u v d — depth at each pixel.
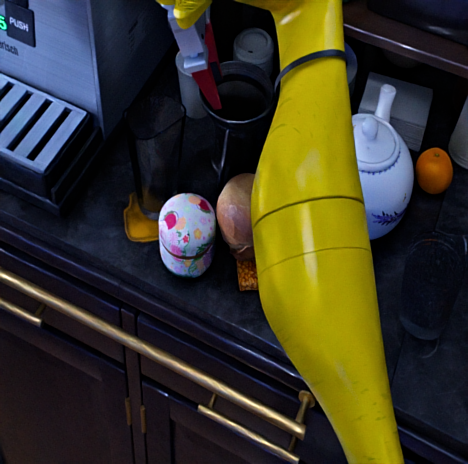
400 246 1.153
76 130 1.162
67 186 1.142
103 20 1.112
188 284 1.091
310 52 0.595
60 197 1.130
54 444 1.564
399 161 1.092
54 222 1.148
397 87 1.302
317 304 0.523
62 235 1.134
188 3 0.919
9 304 1.243
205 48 1.022
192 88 1.253
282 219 0.539
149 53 1.287
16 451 1.670
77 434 1.492
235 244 1.046
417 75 1.394
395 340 1.053
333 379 0.526
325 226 0.531
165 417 1.298
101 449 1.483
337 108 0.567
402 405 0.995
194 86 1.250
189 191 1.199
